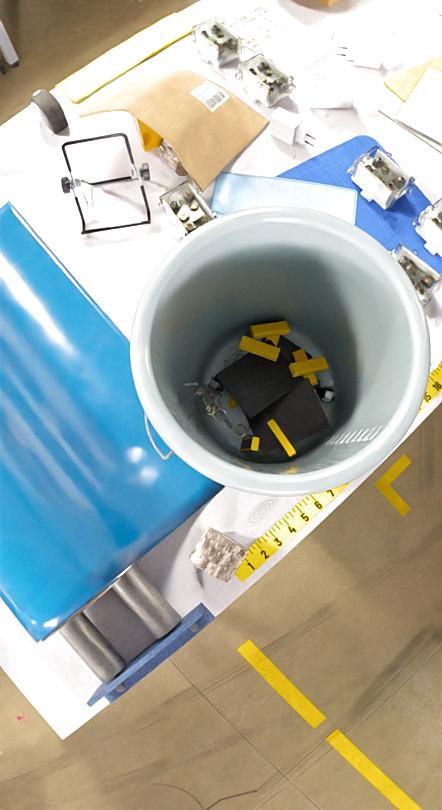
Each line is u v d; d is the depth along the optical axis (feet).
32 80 6.358
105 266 2.584
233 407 2.354
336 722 4.519
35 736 4.481
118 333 2.489
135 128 2.791
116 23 6.602
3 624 2.177
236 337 2.470
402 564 4.887
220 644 4.728
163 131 2.357
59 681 2.117
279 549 2.261
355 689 4.598
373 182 2.533
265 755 4.447
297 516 2.290
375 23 3.011
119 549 1.937
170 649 2.143
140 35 2.949
